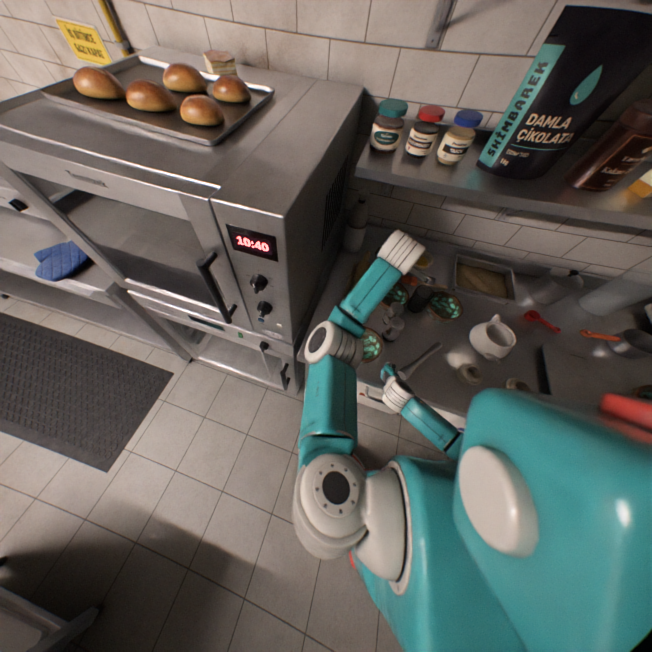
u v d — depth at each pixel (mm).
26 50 1063
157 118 607
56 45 1004
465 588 205
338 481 260
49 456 1460
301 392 1673
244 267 597
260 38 767
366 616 1166
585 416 135
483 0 600
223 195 461
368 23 674
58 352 1777
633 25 484
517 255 1032
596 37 505
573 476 112
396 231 403
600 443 112
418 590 212
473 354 871
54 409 1582
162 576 1216
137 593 1191
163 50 855
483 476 145
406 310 961
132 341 1838
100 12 870
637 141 561
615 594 98
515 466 137
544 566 118
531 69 556
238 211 458
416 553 221
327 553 249
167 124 594
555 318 959
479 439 167
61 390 1642
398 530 237
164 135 571
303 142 575
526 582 125
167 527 1301
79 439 1495
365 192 916
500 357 828
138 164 506
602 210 608
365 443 1519
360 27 683
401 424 1581
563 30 512
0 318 1908
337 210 958
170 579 1211
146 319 1246
